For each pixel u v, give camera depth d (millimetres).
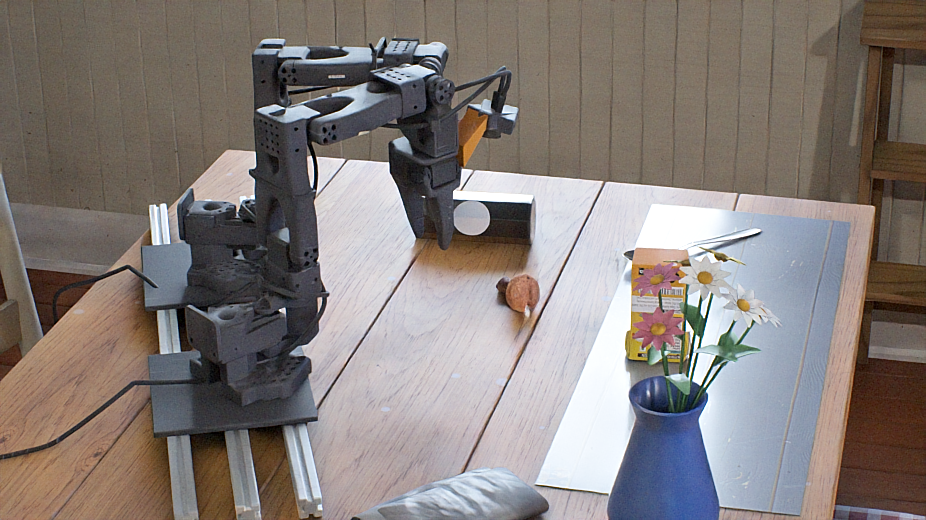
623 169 3280
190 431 1589
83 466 1583
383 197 2107
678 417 1350
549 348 1769
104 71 3470
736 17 3100
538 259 1950
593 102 3238
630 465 1386
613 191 2111
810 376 1705
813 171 3185
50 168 3603
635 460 1381
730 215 2042
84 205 3618
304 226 1612
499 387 1701
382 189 2128
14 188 3645
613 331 1796
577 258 1950
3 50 3509
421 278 1913
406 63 1724
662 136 3232
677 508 1376
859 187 3018
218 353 1605
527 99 3269
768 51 3111
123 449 1609
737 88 3157
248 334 1627
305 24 3318
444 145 1695
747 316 1289
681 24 3131
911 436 3032
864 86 3093
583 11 3168
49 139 3571
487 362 1745
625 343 1753
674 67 3171
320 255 1968
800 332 1785
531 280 1838
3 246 2148
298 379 1651
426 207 1973
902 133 3111
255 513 1494
